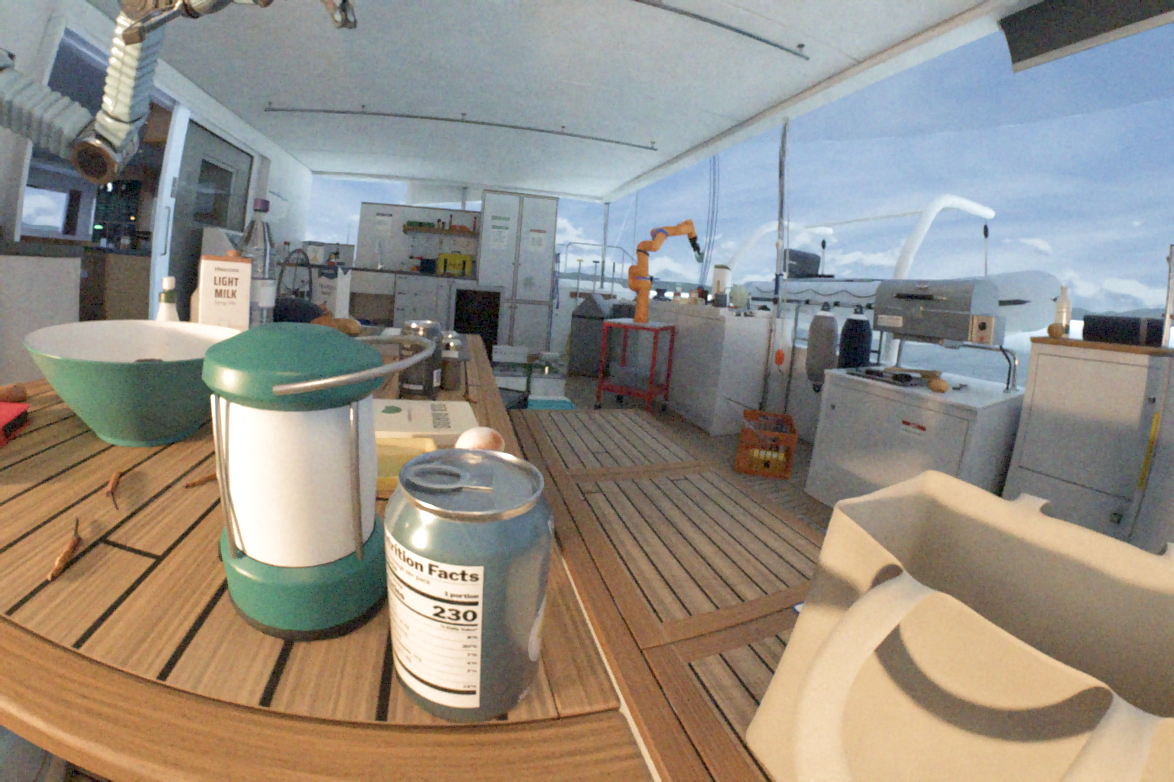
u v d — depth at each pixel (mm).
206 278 579
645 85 2232
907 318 1390
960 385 1202
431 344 207
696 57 1849
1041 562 166
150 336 401
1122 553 106
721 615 484
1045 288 1603
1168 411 314
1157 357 472
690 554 654
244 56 1912
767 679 350
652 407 3143
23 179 961
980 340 1067
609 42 1826
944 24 1082
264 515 145
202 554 184
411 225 4827
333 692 121
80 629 94
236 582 143
